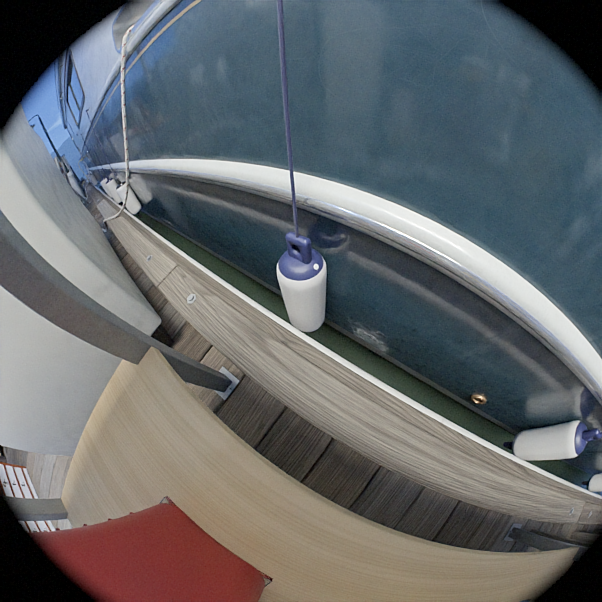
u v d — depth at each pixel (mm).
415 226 307
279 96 239
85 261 231
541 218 159
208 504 152
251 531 139
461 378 622
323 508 154
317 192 367
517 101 73
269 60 174
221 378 464
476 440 448
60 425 215
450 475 280
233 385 519
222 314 465
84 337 141
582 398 227
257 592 75
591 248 108
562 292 190
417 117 178
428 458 305
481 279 280
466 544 247
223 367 542
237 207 622
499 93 81
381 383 568
